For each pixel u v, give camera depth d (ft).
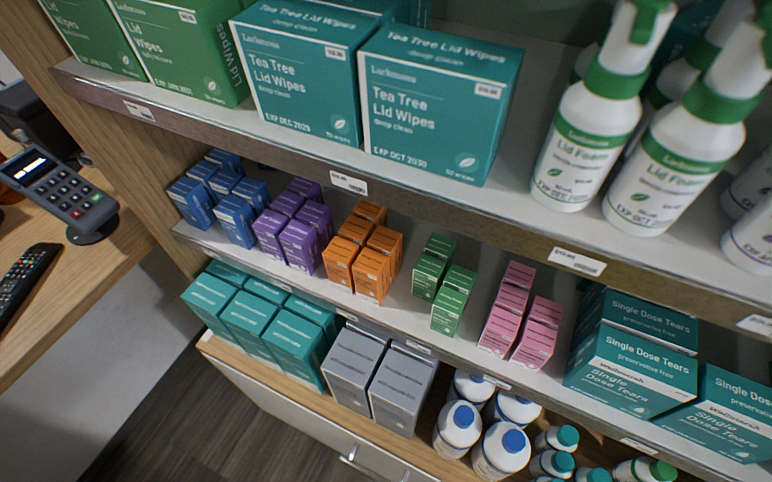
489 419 2.234
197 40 1.013
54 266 2.463
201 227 2.003
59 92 1.382
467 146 0.882
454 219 0.968
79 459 3.578
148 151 1.775
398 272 1.860
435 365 1.966
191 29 0.993
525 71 1.270
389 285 1.781
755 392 1.205
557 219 0.898
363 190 1.041
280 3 0.966
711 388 1.214
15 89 2.811
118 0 1.029
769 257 0.757
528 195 0.943
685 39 0.864
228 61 1.088
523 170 0.995
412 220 2.050
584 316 1.577
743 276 0.801
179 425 4.214
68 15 1.174
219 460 4.010
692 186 0.729
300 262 1.776
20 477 3.107
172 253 2.142
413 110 0.872
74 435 3.437
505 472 1.858
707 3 0.931
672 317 1.357
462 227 0.977
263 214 1.751
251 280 2.235
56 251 2.506
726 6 0.686
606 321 1.360
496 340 1.499
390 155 1.009
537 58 1.316
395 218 2.060
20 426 2.962
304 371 2.178
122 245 2.554
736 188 0.865
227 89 1.119
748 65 0.584
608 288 1.457
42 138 2.857
